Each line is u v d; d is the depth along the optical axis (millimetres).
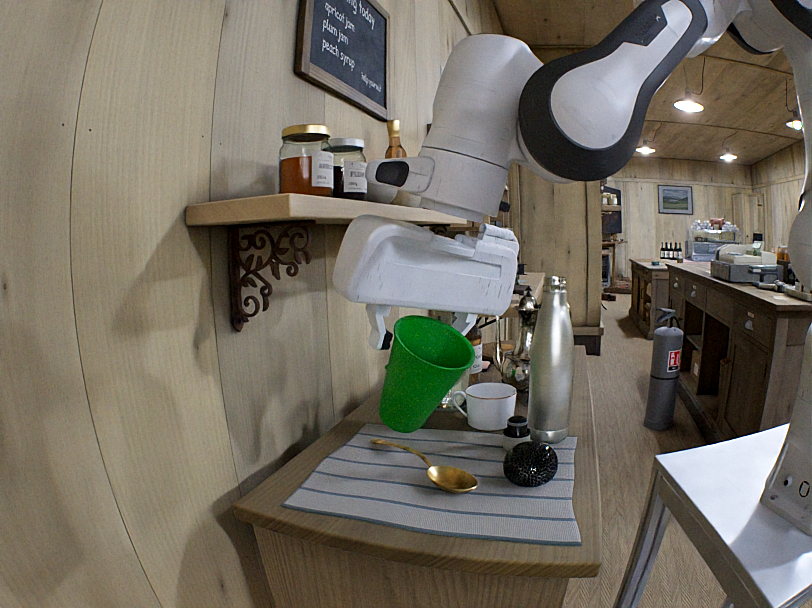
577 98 315
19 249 302
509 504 536
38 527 271
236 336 655
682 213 8961
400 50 1300
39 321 328
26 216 308
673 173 8947
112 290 431
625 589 641
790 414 1479
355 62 986
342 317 991
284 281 781
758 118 5151
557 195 4436
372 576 507
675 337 2482
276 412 749
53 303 348
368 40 1047
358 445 729
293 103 780
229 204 520
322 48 839
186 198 547
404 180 439
